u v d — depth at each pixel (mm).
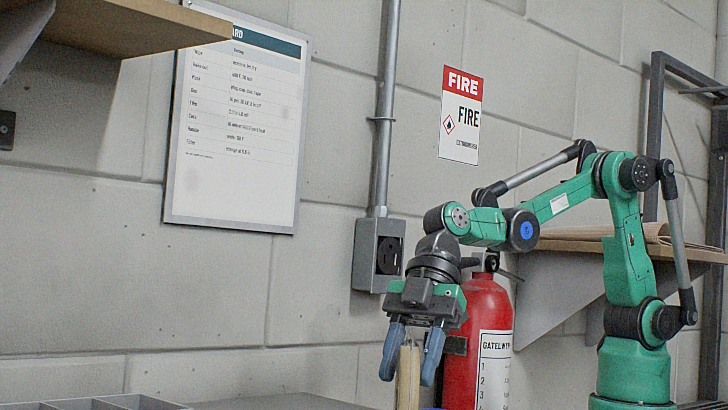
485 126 1530
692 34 2242
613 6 1896
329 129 1235
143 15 779
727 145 1958
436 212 918
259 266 1139
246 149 1109
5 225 882
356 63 1275
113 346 977
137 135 998
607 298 1164
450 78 1448
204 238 1071
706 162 2317
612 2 1892
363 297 1294
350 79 1267
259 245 1138
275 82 1144
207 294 1076
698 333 2293
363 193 1289
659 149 1955
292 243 1184
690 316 1109
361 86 1284
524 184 1630
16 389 893
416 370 767
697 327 2286
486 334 1353
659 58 1958
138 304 1001
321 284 1226
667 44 2118
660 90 1955
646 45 2026
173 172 1025
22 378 898
